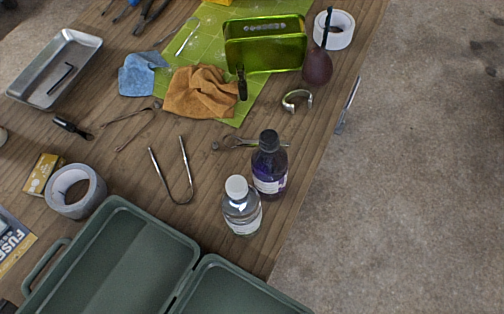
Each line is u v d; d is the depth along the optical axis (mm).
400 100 1824
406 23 2095
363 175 1628
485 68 1906
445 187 1583
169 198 690
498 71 1893
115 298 597
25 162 743
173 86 799
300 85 812
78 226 669
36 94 814
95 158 740
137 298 596
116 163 732
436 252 1447
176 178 710
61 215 681
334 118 764
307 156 722
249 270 618
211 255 586
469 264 1418
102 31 928
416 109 1793
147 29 923
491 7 2138
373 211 1544
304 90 778
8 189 713
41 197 702
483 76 1880
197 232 655
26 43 2149
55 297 601
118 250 637
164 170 720
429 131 1727
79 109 805
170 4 968
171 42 892
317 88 805
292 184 694
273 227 654
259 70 821
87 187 708
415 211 1535
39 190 682
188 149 742
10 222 677
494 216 1509
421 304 1354
